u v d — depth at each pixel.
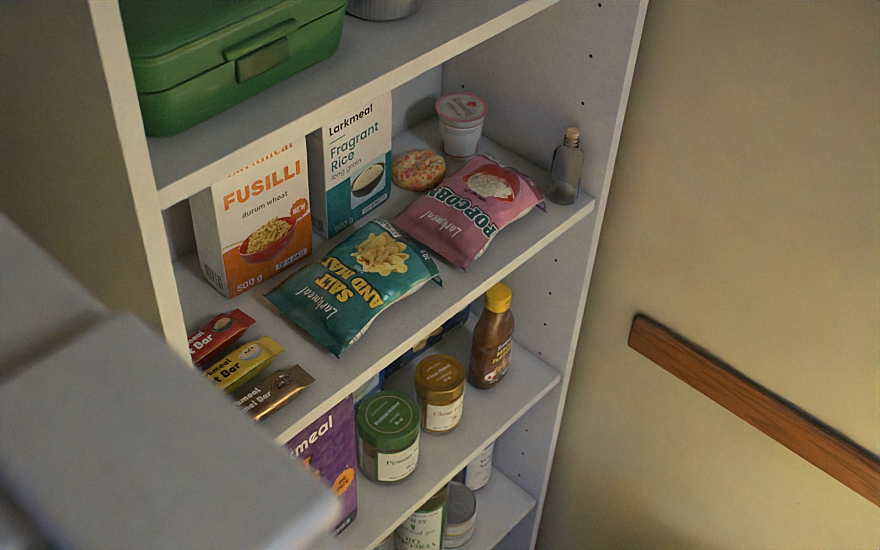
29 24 0.595
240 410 0.268
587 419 1.503
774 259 1.097
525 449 1.612
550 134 1.204
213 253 1.005
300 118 0.709
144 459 0.254
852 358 1.089
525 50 1.164
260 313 1.028
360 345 1.001
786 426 1.190
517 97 1.213
